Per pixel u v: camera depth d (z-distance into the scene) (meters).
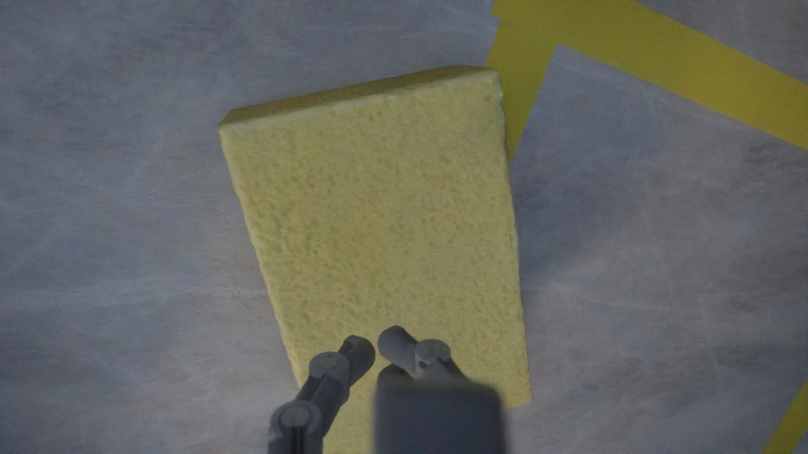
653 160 0.333
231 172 0.212
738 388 0.427
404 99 0.217
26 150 0.249
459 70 0.246
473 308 0.260
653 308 0.376
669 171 0.339
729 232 0.368
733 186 0.355
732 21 0.313
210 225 0.281
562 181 0.323
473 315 0.262
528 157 0.312
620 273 0.358
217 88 0.259
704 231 0.363
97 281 0.277
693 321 0.390
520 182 0.316
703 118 0.331
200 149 0.267
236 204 0.281
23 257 0.265
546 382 0.376
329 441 0.267
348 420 0.265
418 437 0.063
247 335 0.308
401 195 0.231
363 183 0.225
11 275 0.266
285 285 0.232
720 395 0.425
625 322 0.374
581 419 0.397
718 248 0.371
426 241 0.241
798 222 0.381
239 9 0.250
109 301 0.283
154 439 0.317
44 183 0.255
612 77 0.307
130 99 0.252
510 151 0.308
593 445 0.410
